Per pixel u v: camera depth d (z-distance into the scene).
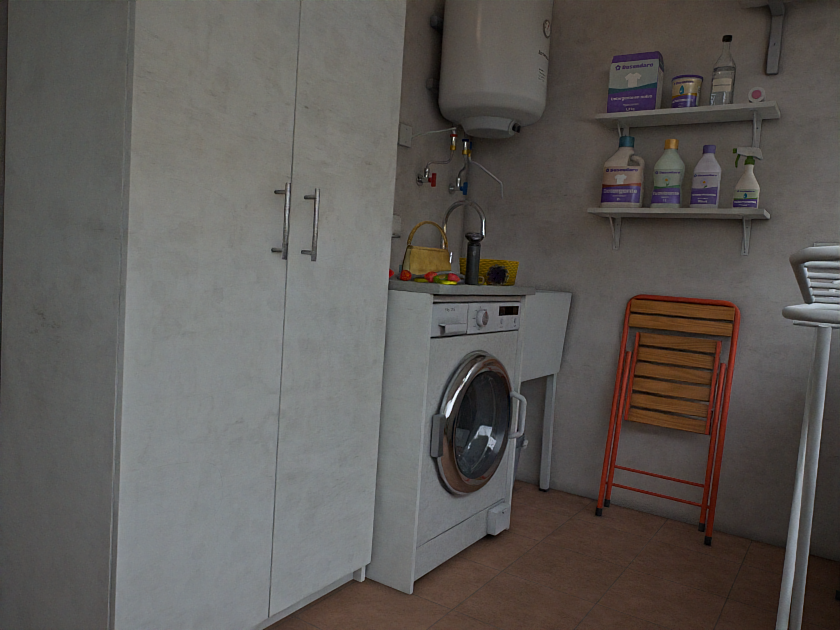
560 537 2.341
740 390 2.453
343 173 1.646
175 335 1.283
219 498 1.415
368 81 1.692
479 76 2.490
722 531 2.500
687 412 2.482
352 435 1.779
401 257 2.690
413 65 2.631
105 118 1.205
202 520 1.382
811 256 0.452
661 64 2.485
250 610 1.524
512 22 2.467
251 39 1.367
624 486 2.541
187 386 1.318
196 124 1.276
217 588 1.434
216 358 1.372
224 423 1.406
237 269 1.395
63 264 1.296
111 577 1.235
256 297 1.447
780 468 2.387
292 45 1.463
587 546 2.278
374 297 1.801
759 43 2.391
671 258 2.577
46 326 1.337
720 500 2.501
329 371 1.675
